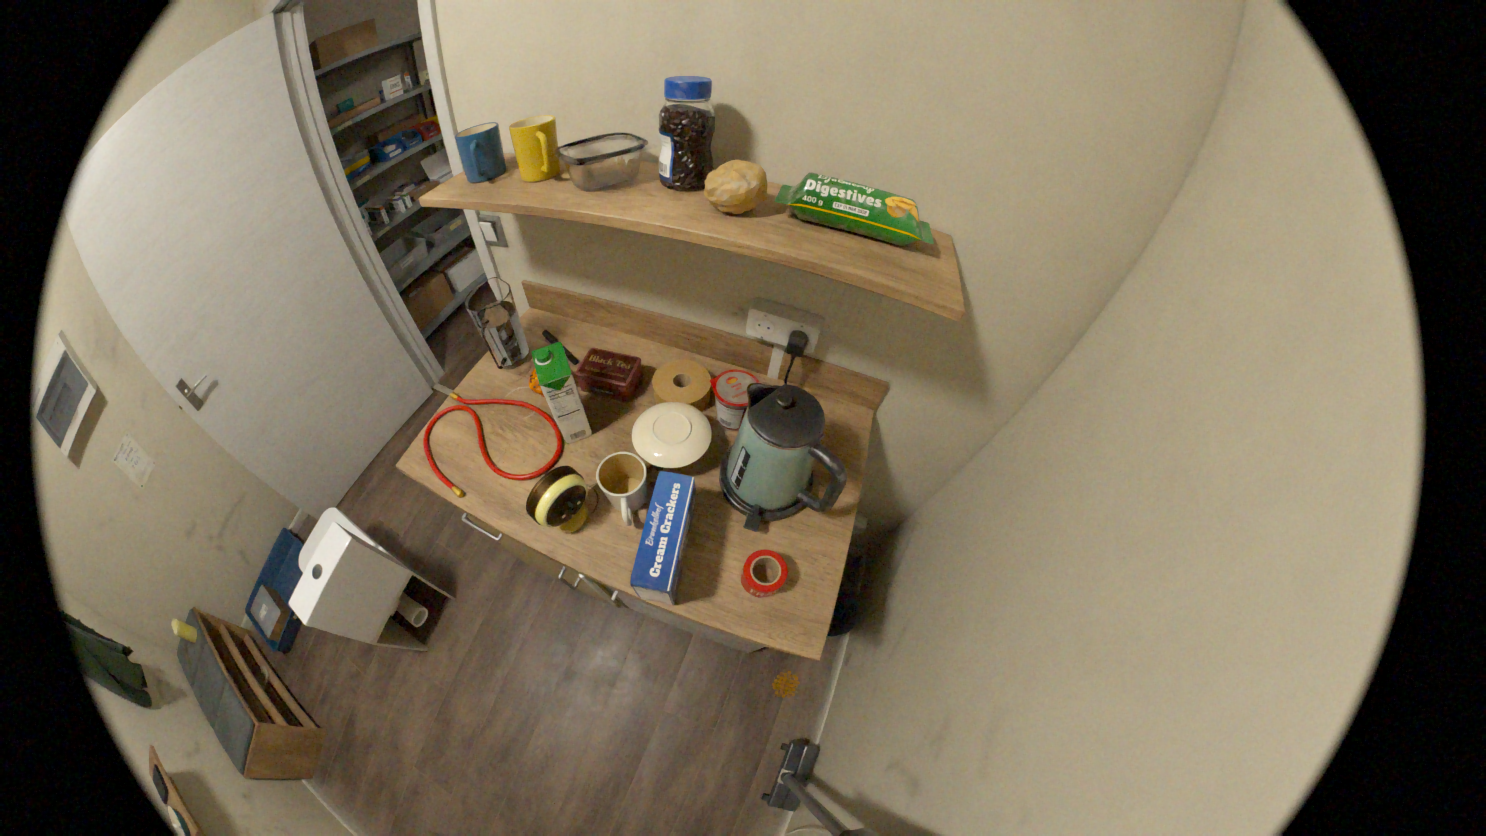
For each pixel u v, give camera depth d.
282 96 0.519
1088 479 0.472
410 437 1.722
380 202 1.622
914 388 0.825
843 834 0.471
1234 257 0.210
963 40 0.323
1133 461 0.382
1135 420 0.395
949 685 0.616
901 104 0.429
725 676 1.272
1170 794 0.102
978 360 0.707
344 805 0.629
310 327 1.083
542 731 1.076
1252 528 0.161
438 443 0.763
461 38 0.462
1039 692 0.387
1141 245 0.397
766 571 0.674
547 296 0.976
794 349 0.771
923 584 0.936
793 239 0.477
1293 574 0.091
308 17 0.543
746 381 0.785
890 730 0.729
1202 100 0.177
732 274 0.766
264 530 1.100
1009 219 0.488
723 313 0.853
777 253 0.461
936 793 0.454
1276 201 0.118
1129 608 0.304
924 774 0.520
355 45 0.783
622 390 0.833
